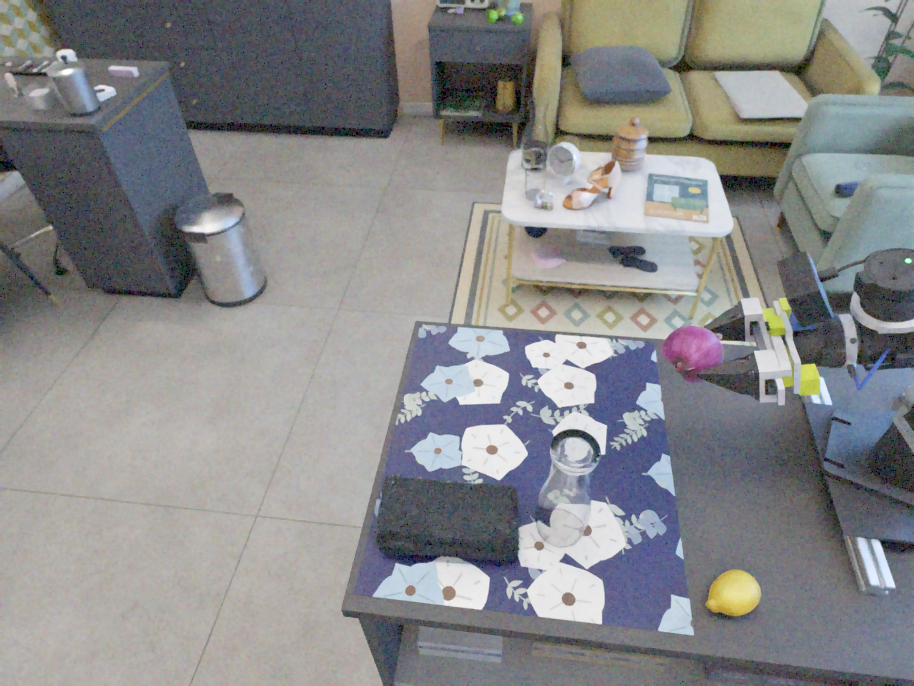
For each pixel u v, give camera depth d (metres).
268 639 1.519
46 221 2.825
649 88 2.557
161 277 2.309
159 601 1.589
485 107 3.208
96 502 1.797
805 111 2.342
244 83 3.168
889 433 0.860
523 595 0.790
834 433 0.906
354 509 1.768
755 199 2.875
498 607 0.780
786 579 0.800
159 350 2.234
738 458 0.932
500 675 1.052
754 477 0.909
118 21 3.018
